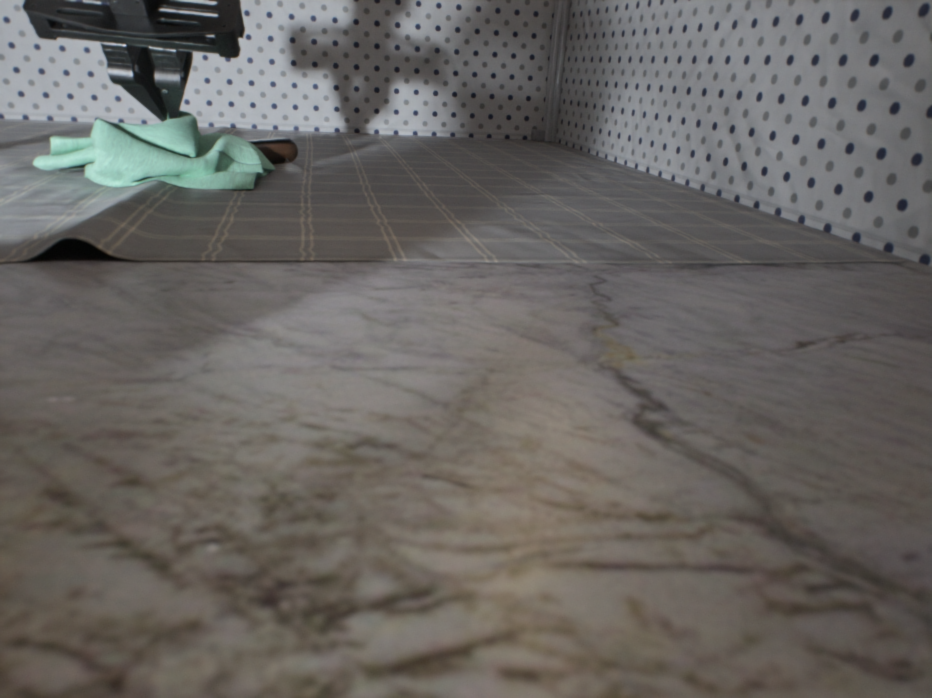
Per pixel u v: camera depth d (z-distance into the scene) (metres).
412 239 0.436
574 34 1.040
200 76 0.993
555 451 0.203
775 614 0.145
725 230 0.524
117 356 0.246
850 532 0.174
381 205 0.534
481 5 1.042
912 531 0.176
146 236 0.398
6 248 0.362
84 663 0.123
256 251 0.387
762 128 0.620
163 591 0.141
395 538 0.161
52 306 0.289
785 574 0.158
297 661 0.127
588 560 0.158
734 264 0.429
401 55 1.044
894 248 0.485
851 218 0.522
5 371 0.230
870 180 0.503
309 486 0.179
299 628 0.134
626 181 0.743
